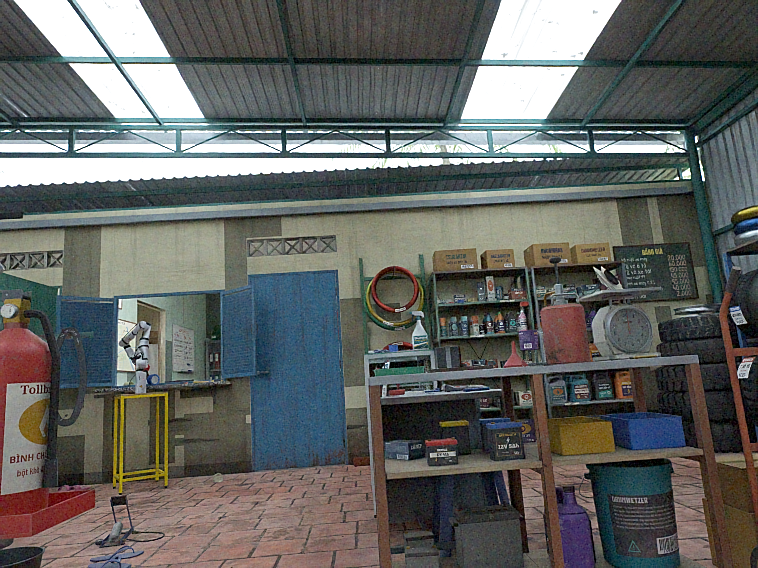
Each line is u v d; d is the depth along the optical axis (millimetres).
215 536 3121
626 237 6076
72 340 5373
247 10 4465
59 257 5834
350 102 5894
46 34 4707
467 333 5420
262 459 5502
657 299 5936
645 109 6108
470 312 5854
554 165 6494
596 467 2007
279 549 2778
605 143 6651
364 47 4954
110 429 5497
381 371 2147
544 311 2010
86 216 5888
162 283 5786
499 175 6562
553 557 1780
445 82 5543
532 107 6024
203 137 6385
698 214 6098
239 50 4997
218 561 2649
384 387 2421
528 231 6045
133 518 3742
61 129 5987
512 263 5616
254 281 5830
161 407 5554
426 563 1855
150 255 5836
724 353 4854
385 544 1767
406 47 4965
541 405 1867
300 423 5580
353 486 4349
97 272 5782
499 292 5540
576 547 1905
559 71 5372
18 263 5810
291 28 4715
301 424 5579
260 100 5788
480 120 6227
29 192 6254
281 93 5666
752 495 1921
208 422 5545
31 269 5761
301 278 5855
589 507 3194
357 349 5737
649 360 1909
